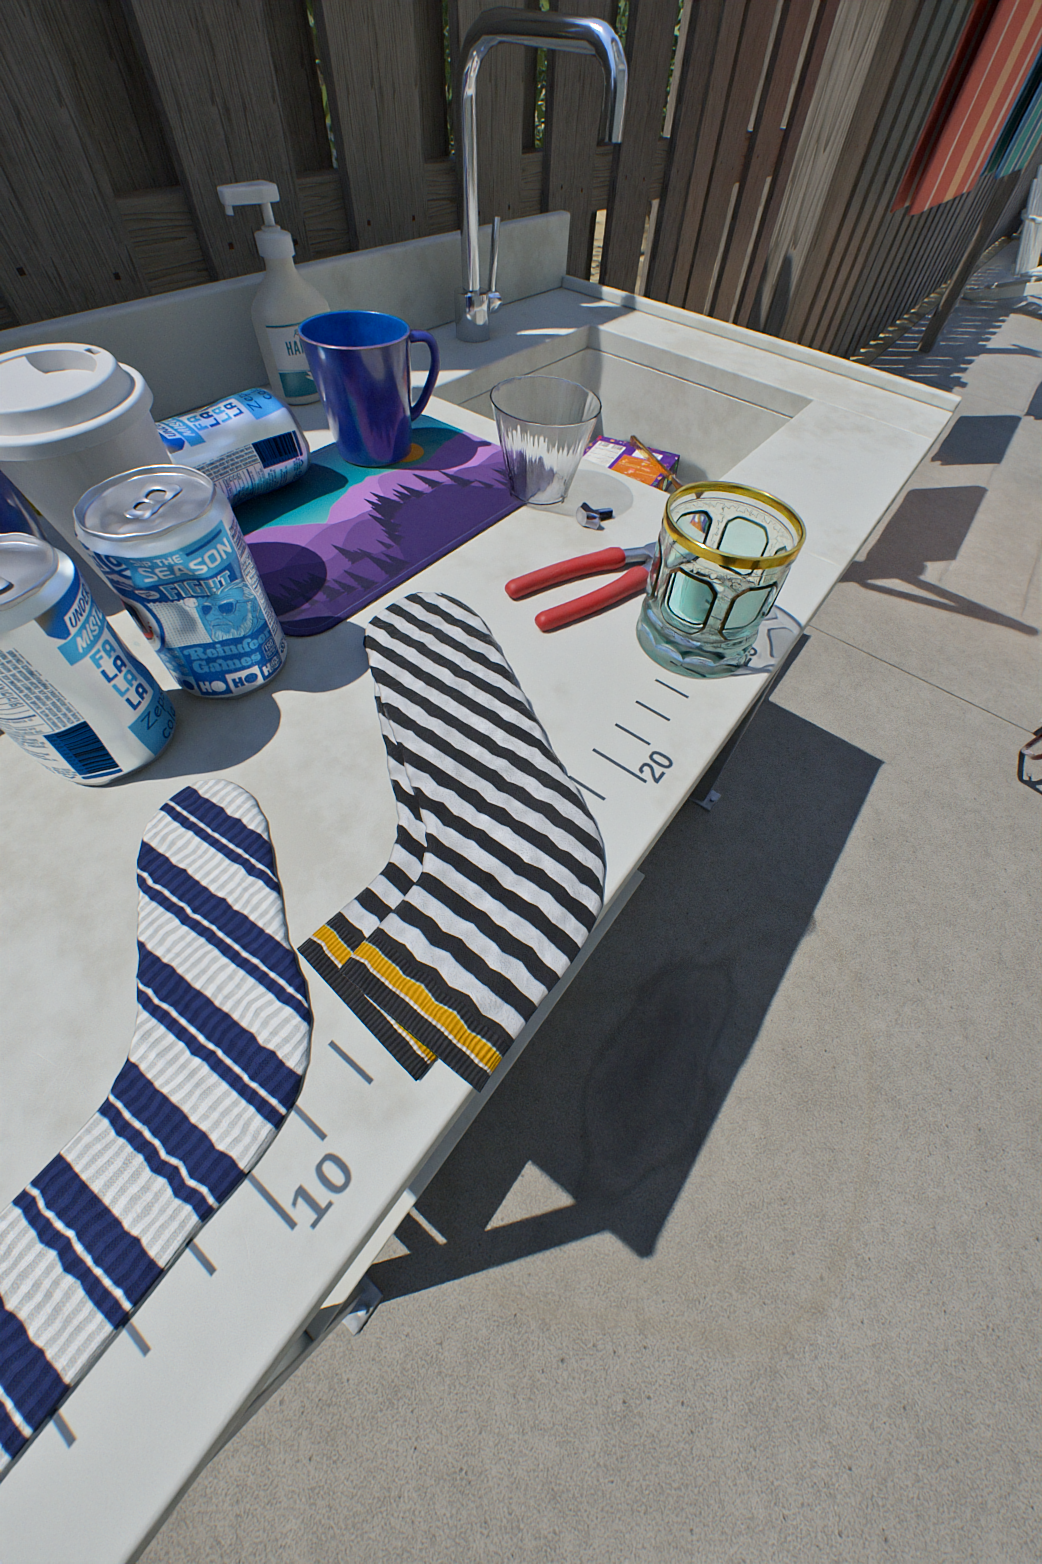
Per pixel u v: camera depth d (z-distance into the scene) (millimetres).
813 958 1205
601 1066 1055
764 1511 741
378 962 244
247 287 533
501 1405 784
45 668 239
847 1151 999
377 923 260
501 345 710
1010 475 2665
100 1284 183
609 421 863
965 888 1330
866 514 525
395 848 284
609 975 1155
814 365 746
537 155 905
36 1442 164
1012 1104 1061
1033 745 1622
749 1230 923
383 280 639
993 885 1340
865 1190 966
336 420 470
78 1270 185
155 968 242
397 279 652
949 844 1400
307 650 368
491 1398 787
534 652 382
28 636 226
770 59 1251
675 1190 949
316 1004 244
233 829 285
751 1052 1087
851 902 1288
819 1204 950
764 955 1202
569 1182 945
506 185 870
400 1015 231
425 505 473
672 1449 770
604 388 833
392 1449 751
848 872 1334
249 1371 177
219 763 312
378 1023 235
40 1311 178
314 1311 197
